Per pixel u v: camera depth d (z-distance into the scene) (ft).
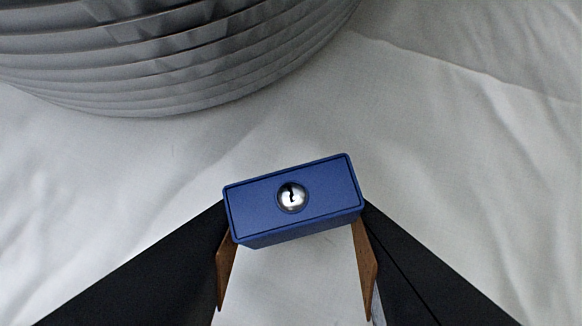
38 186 0.627
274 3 0.395
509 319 0.266
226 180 0.617
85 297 0.271
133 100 0.523
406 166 0.614
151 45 0.381
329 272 0.565
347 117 0.645
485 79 0.659
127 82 0.458
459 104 0.646
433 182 0.604
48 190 0.624
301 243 0.581
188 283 0.298
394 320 0.280
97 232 0.599
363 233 0.405
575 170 0.602
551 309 0.538
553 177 0.599
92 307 0.259
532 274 0.554
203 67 0.463
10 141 0.655
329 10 0.509
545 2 0.706
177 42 0.389
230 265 0.409
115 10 0.313
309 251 0.576
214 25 0.382
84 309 0.257
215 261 0.352
